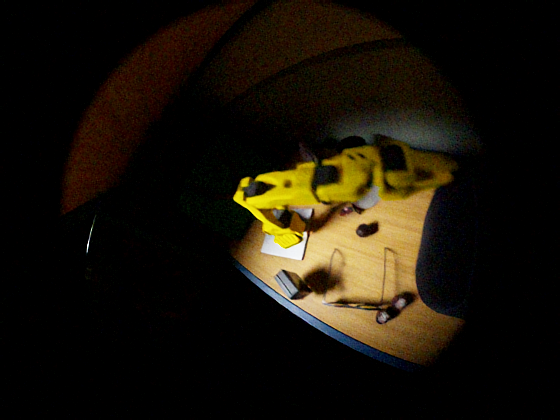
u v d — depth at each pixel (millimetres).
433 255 132
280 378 770
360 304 294
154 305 607
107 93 75
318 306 350
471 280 65
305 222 481
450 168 91
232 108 621
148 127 409
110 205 420
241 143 577
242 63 358
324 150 577
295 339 1110
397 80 215
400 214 323
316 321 333
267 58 319
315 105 440
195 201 524
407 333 192
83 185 131
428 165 102
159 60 127
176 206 493
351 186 162
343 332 281
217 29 171
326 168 194
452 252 100
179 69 239
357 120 412
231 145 558
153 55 100
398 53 149
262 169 634
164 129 818
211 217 561
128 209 757
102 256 520
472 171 92
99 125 102
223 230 589
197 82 492
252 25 210
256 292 1044
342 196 176
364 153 164
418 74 162
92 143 108
